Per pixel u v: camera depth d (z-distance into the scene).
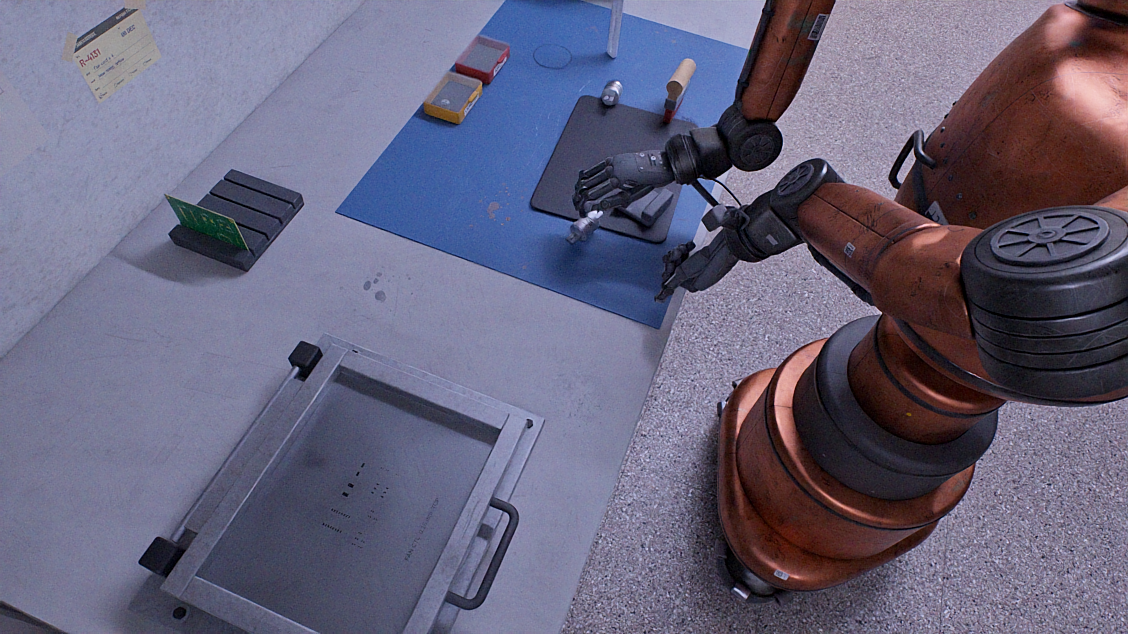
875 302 0.520
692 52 1.199
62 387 0.774
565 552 0.713
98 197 0.837
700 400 1.846
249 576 0.649
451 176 0.994
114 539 0.689
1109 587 1.647
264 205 0.913
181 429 0.757
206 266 0.879
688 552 1.620
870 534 1.233
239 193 0.921
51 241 0.798
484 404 0.747
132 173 0.873
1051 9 0.739
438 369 0.821
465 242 0.928
